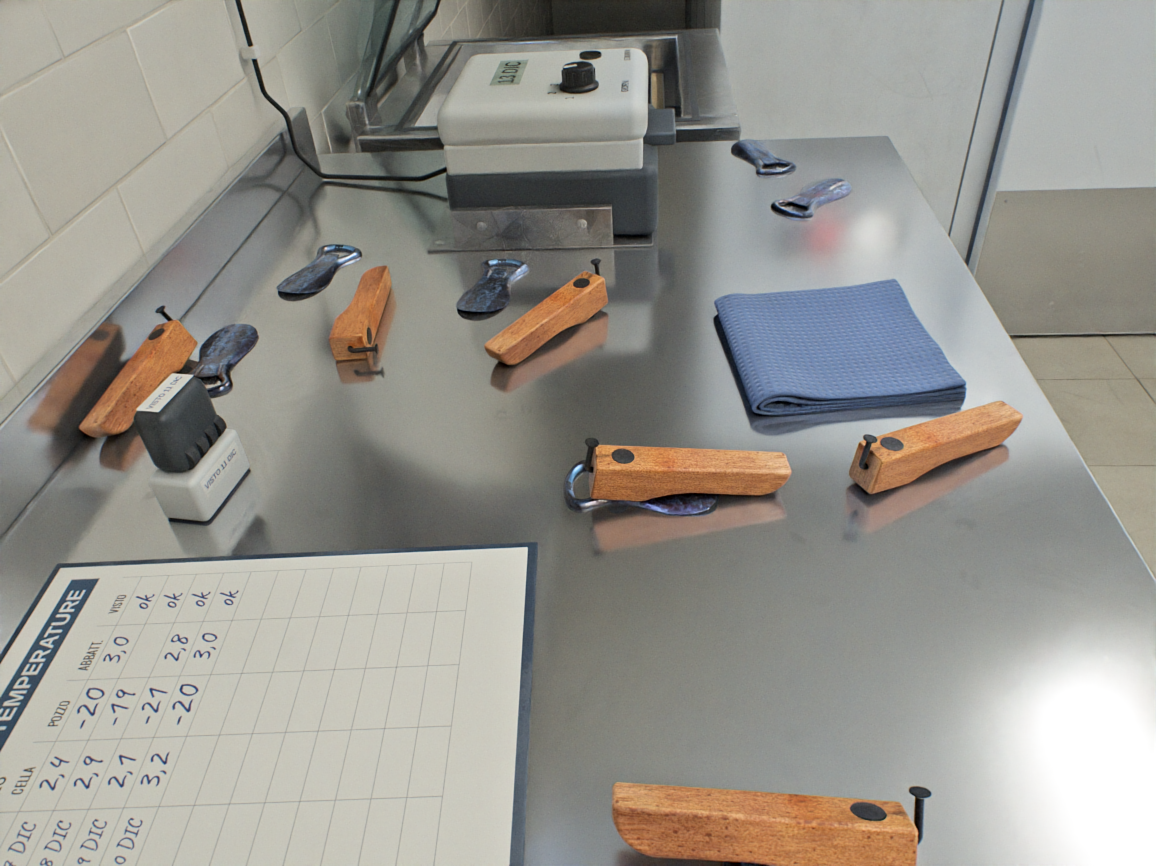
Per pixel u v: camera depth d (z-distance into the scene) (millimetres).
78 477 618
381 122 1193
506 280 805
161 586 525
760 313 713
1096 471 1868
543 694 455
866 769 412
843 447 598
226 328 763
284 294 817
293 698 456
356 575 523
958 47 1895
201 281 825
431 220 930
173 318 777
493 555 530
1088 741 417
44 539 569
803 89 1971
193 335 767
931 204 2124
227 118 927
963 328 707
